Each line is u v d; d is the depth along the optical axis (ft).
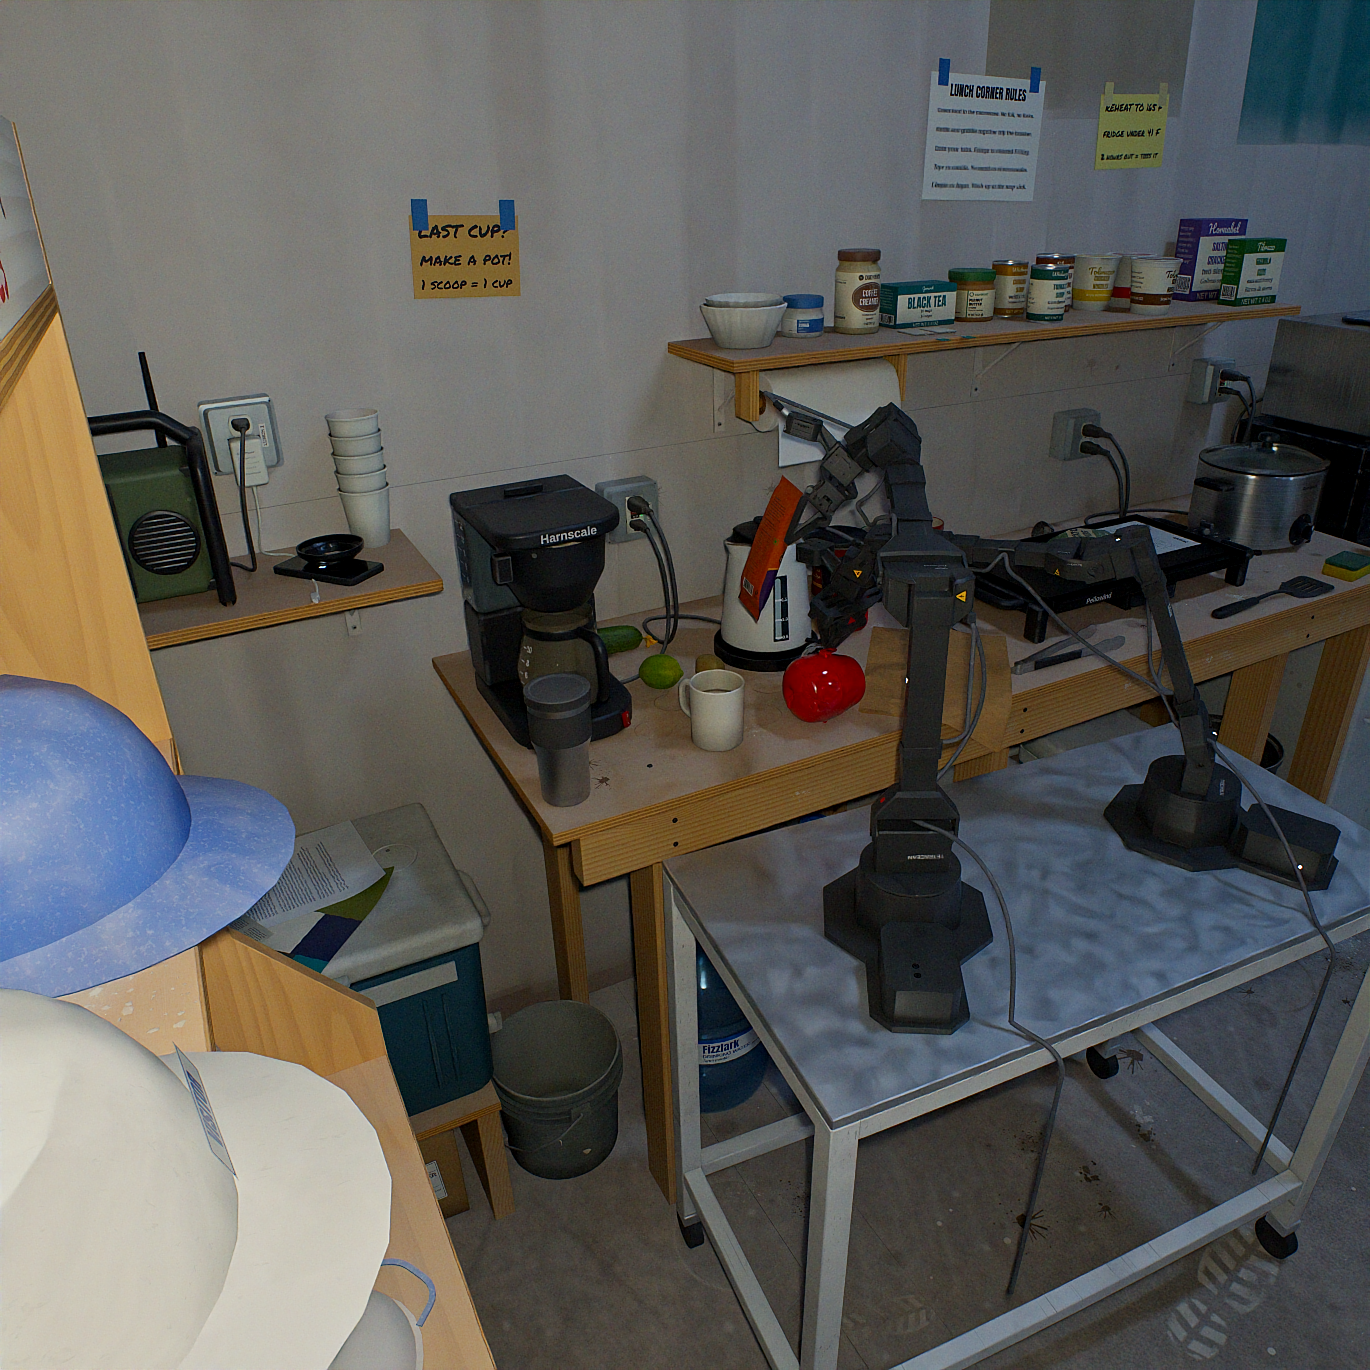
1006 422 7.184
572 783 4.413
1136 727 7.315
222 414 4.709
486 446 5.536
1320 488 6.990
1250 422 7.570
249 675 5.427
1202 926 4.084
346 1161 1.473
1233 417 8.317
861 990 3.831
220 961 3.004
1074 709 5.652
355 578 4.732
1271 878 4.328
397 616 5.684
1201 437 8.225
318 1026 3.258
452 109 4.792
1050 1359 5.084
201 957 1.959
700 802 4.642
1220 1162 6.090
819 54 5.504
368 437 4.951
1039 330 6.006
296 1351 1.219
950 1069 3.478
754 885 4.412
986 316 6.274
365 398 5.145
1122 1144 6.245
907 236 6.218
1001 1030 3.629
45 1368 1.010
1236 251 6.810
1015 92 6.153
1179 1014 7.201
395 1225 2.851
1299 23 6.987
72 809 1.846
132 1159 1.156
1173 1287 5.395
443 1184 5.781
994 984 3.837
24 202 1.951
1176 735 5.452
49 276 2.156
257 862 2.134
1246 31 6.797
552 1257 5.689
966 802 4.938
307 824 5.927
